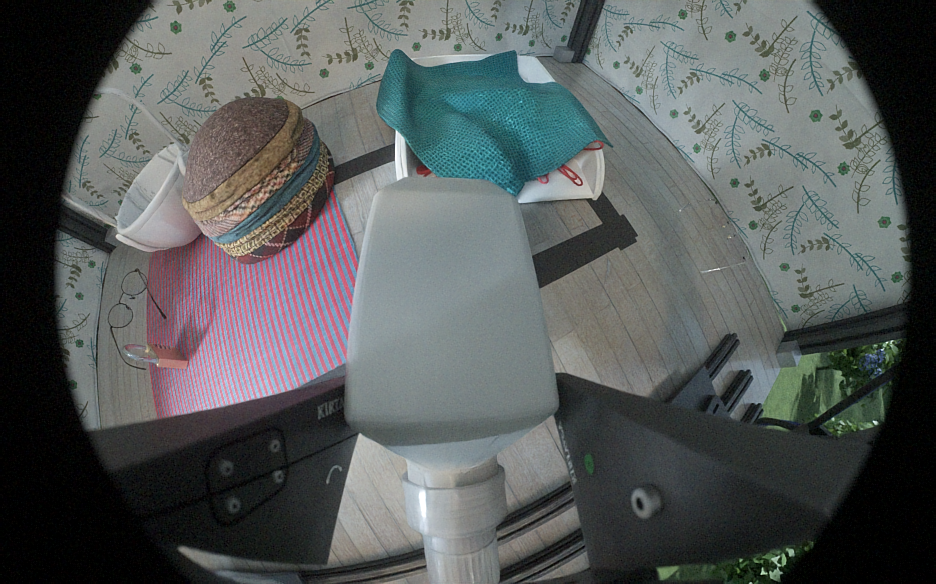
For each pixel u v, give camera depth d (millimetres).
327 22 246
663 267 297
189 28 117
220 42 169
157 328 193
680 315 274
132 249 226
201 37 141
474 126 287
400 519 173
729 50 205
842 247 156
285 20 207
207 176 143
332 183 288
